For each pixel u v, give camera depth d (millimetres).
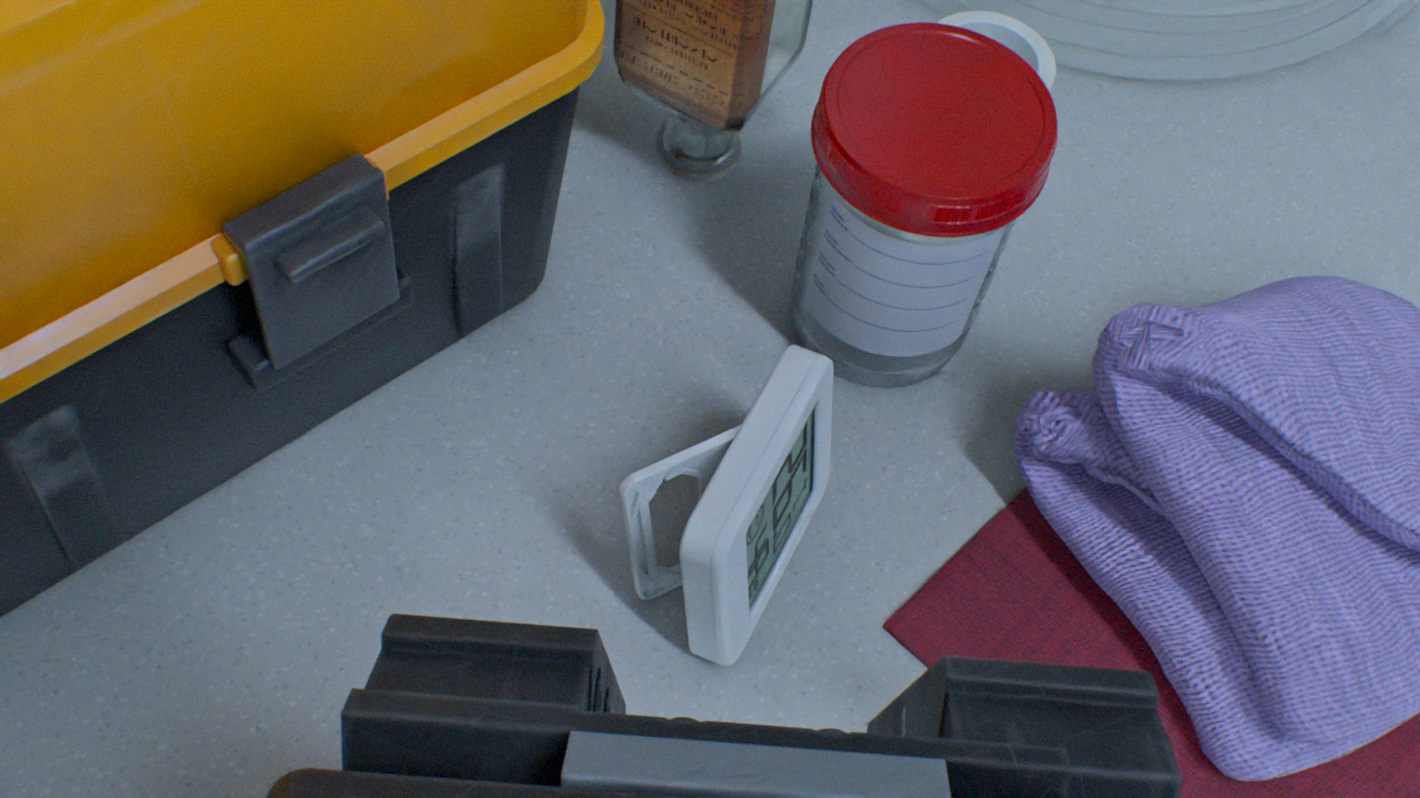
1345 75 548
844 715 409
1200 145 525
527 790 165
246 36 307
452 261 416
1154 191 512
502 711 177
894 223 393
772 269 482
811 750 175
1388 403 413
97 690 394
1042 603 429
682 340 465
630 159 499
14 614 402
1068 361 474
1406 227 515
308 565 417
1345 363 411
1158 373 393
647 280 475
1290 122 534
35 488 363
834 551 434
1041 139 396
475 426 443
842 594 427
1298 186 519
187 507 422
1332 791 409
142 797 382
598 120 506
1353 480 392
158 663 399
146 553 414
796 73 524
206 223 336
